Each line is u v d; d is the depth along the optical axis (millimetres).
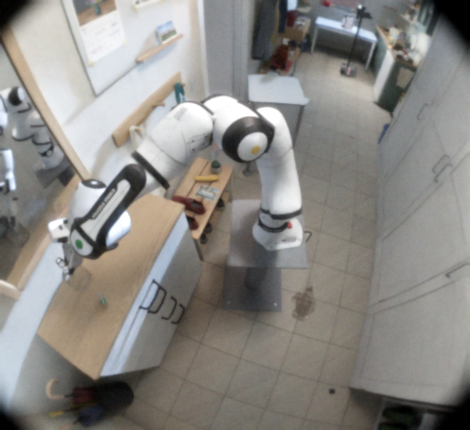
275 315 1695
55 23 451
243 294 1770
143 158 446
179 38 993
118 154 1034
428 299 973
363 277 1818
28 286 701
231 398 1389
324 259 1914
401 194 1685
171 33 954
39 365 780
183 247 1234
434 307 898
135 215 1037
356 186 2307
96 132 849
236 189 2285
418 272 1160
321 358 1511
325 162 2472
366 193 2262
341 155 2535
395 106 3017
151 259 932
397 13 3070
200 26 1180
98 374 696
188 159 486
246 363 1519
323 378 1432
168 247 1042
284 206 693
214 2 1657
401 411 1059
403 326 1105
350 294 1751
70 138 733
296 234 993
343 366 1465
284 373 1471
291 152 617
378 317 1445
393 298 1336
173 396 1387
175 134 440
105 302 833
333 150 2577
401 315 1174
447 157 1078
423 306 994
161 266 1029
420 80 1525
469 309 649
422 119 1463
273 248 1021
